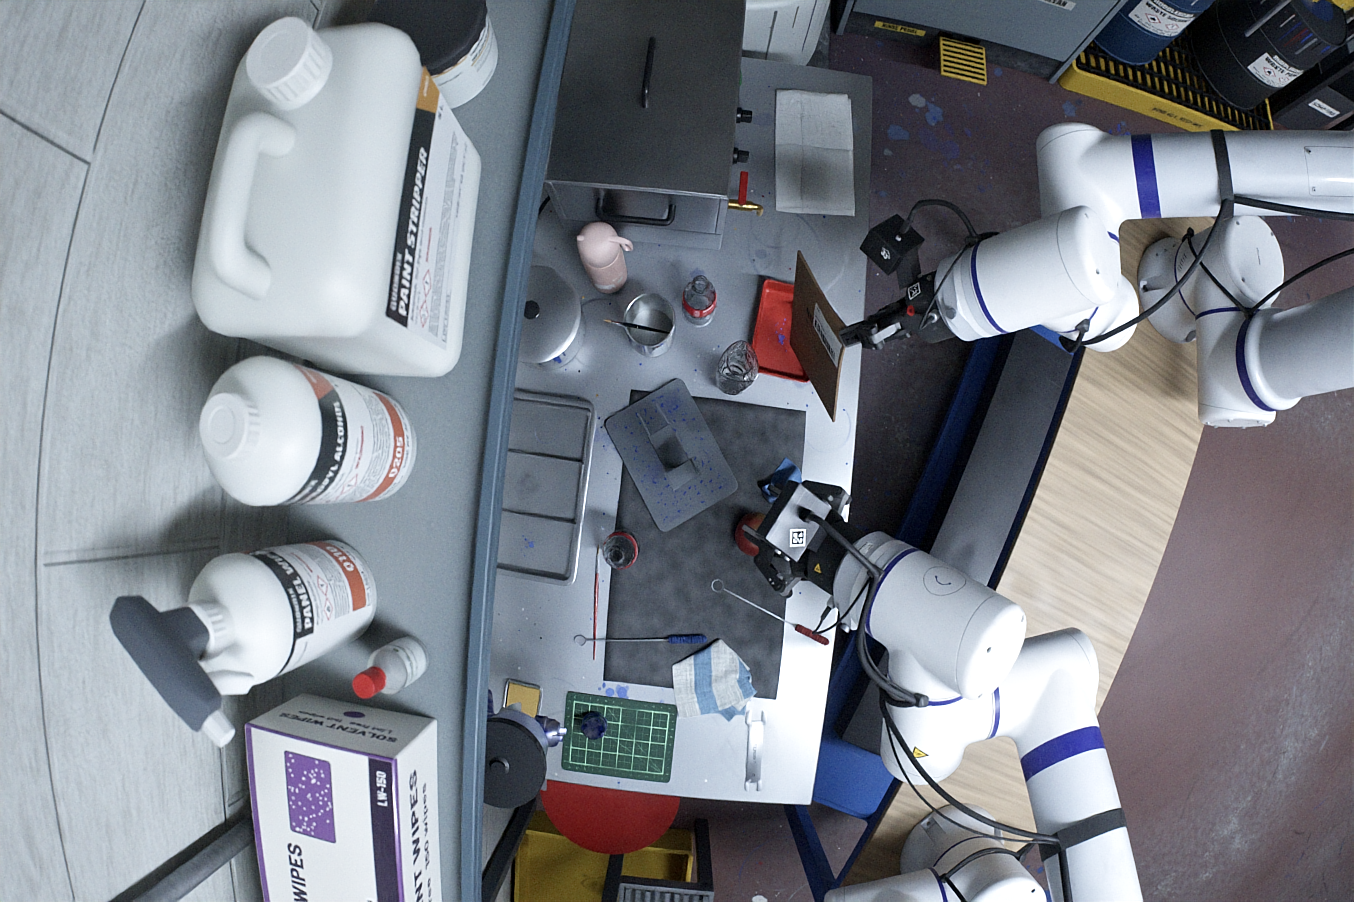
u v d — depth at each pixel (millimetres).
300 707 552
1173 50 2105
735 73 1014
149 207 403
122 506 407
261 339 447
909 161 2190
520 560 1209
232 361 543
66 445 345
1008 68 2220
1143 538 1258
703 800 2055
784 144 1259
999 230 2178
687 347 1237
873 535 798
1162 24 1819
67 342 338
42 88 272
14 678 286
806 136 1261
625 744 1189
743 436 1225
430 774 569
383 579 602
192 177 447
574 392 1231
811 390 1234
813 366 1144
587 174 1002
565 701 1196
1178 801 2048
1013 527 1299
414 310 487
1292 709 2068
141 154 382
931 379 2144
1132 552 1256
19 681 290
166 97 394
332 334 412
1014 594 1250
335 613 511
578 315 1127
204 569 427
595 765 1186
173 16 375
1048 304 718
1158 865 2029
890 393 2140
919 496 1983
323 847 478
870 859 1215
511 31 636
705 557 1212
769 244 1250
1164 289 1222
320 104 390
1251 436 2140
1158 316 1253
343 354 504
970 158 2194
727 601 1207
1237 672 2081
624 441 1218
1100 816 631
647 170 1002
